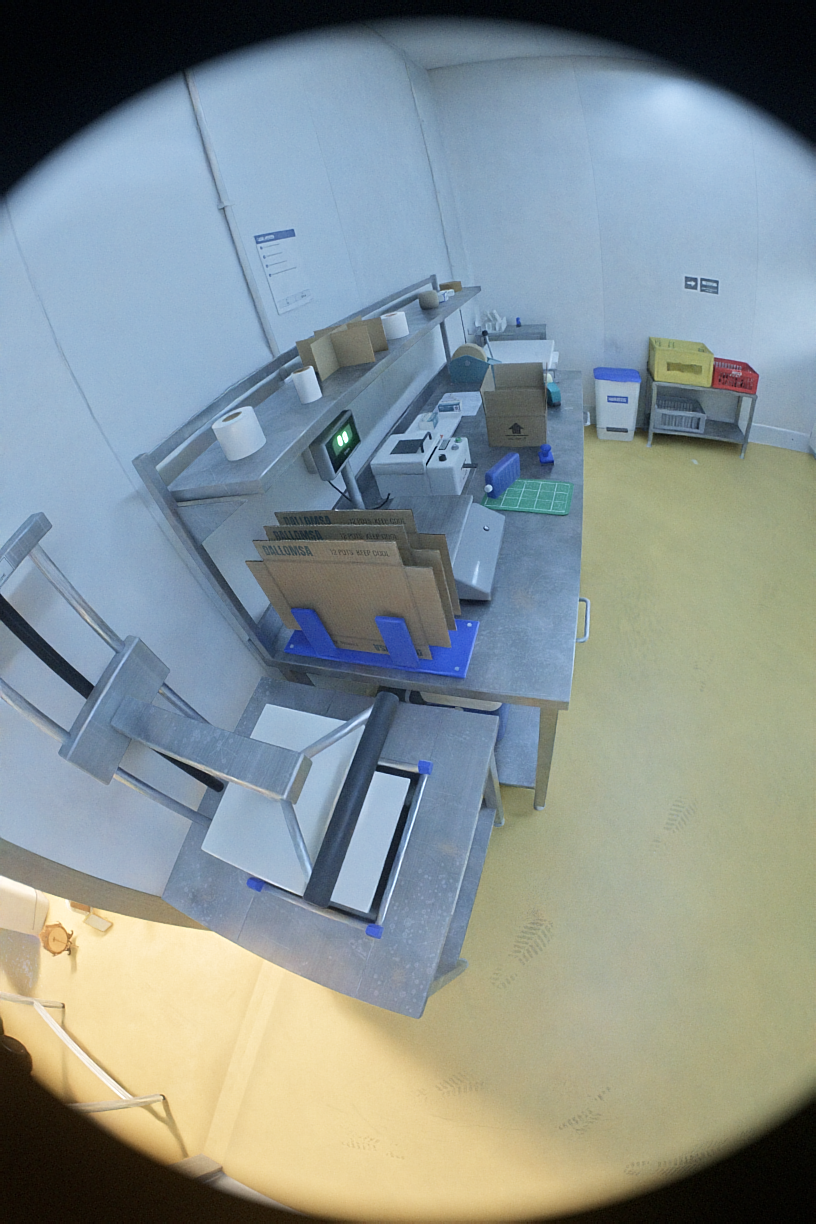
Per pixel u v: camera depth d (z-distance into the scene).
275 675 1.200
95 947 1.238
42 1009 0.817
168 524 0.784
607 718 1.698
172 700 0.708
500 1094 0.828
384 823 0.777
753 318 2.134
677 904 1.164
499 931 1.245
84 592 0.609
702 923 1.090
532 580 1.061
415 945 0.617
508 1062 0.912
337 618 0.913
